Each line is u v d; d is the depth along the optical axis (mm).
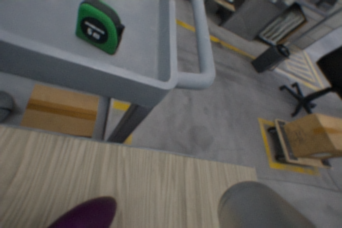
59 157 232
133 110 377
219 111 1639
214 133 1494
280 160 1728
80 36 338
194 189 298
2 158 209
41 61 253
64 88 952
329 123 1554
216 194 312
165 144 1243
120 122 458
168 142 1261
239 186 79
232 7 2158
